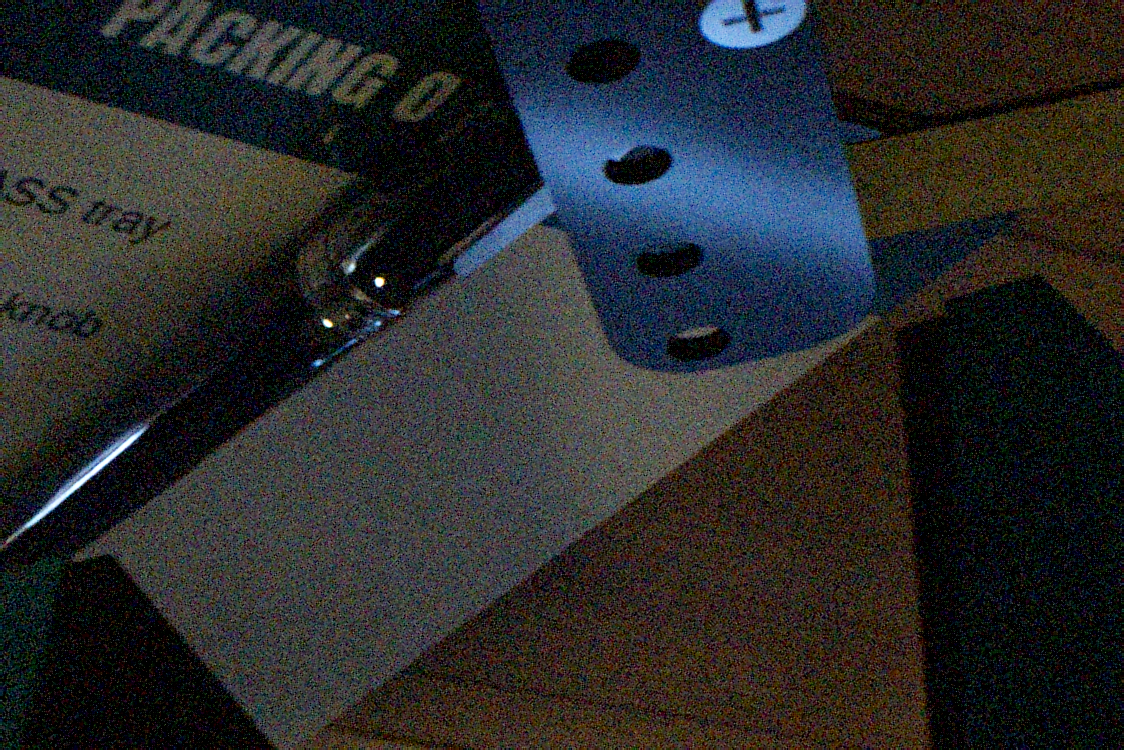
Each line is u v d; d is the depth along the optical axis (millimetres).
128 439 329
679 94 143
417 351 332
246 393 316
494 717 418
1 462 350
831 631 399
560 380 339
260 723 416
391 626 391
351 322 303
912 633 400
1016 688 97
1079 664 97
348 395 340
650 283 157
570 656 402
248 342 313
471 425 347
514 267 318
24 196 303
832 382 343
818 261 156
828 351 335
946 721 101
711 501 366
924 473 108
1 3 276
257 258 315
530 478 358
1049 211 314
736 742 429
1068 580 99
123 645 128
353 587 381
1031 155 304
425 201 290
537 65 140
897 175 306
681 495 364
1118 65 293
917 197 309
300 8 279
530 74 141
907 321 332
